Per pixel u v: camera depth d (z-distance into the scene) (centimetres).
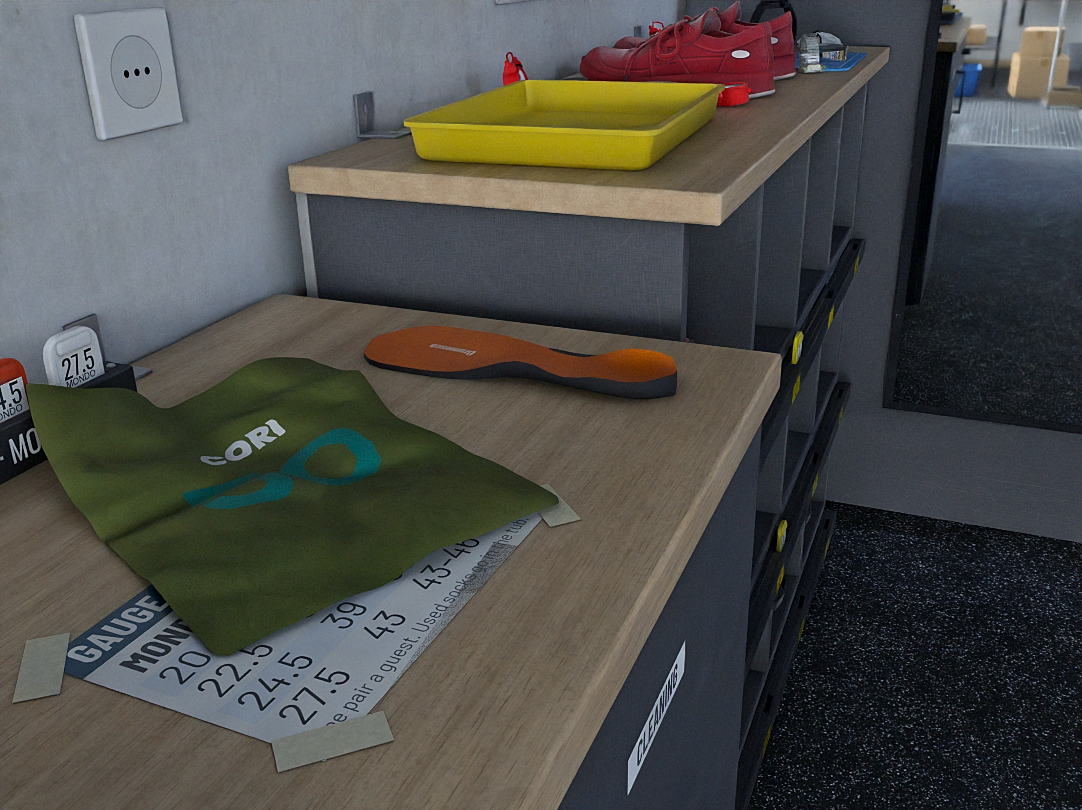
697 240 111.5
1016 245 191.1
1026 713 172.6
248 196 90.3
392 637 46.1
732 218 109.1
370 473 60.1
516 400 69.9
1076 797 155.6
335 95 100.1
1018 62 179.8
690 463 61.0
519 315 89.5
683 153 93.1
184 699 42.5
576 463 61.3
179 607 47.7
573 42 153.8
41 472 61.5
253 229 91.5
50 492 59.2
